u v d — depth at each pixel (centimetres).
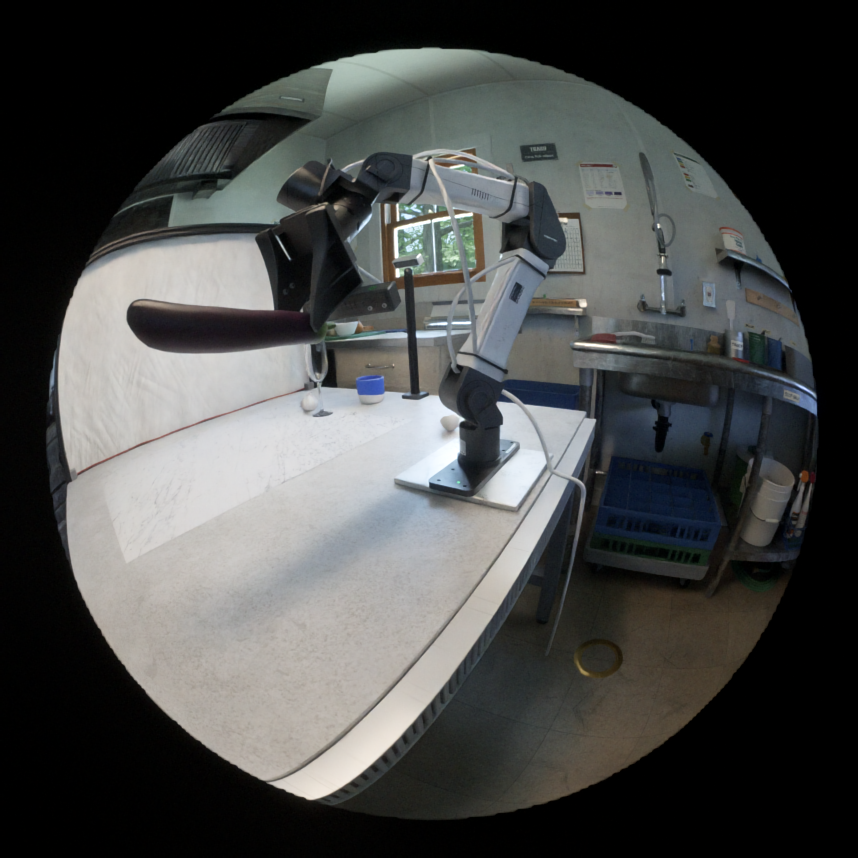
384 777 51.6
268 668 21.0
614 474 143.7
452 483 47.8
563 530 91.4
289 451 67.6
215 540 37.8
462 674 24.3
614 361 94.4
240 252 95.2
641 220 119.0
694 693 53.6
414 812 36.1
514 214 43.2
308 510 45.8
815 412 47.2
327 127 170.5
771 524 74.1
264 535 39.7
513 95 117.7
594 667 82.4
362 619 27.4
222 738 12.2
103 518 38.4
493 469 51.3
